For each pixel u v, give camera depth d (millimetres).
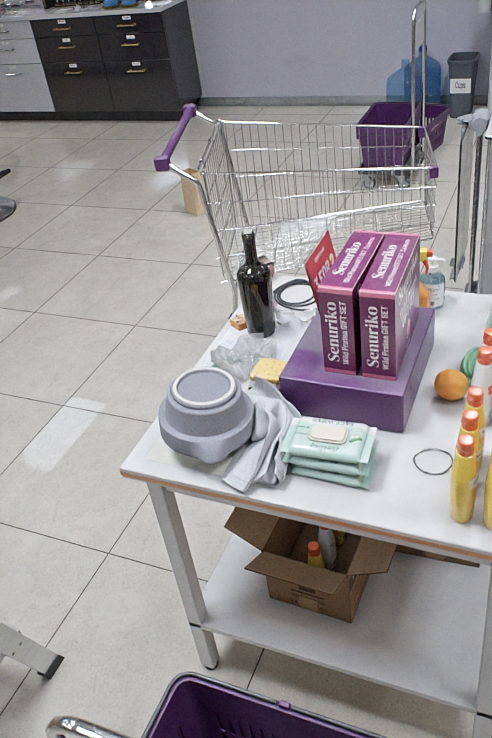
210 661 1861
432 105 4668
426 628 1679
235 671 1885
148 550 2251
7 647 1751
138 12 5352
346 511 1272
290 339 1729
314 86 5634
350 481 1307
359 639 1678
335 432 1315
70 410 2888
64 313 3530
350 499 1293
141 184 4810
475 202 2697
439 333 1672
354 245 1445
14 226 4503
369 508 1271
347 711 1762
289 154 4912
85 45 5702
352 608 1692
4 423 2874
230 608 1790
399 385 1380
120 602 2106
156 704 1839
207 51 5804
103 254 4013
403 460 1355
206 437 1352
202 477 1386
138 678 1904
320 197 4265
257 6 5436
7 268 4025
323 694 1804
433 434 1402
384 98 5470
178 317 3362
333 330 1376
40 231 4387
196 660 1924
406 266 1352
